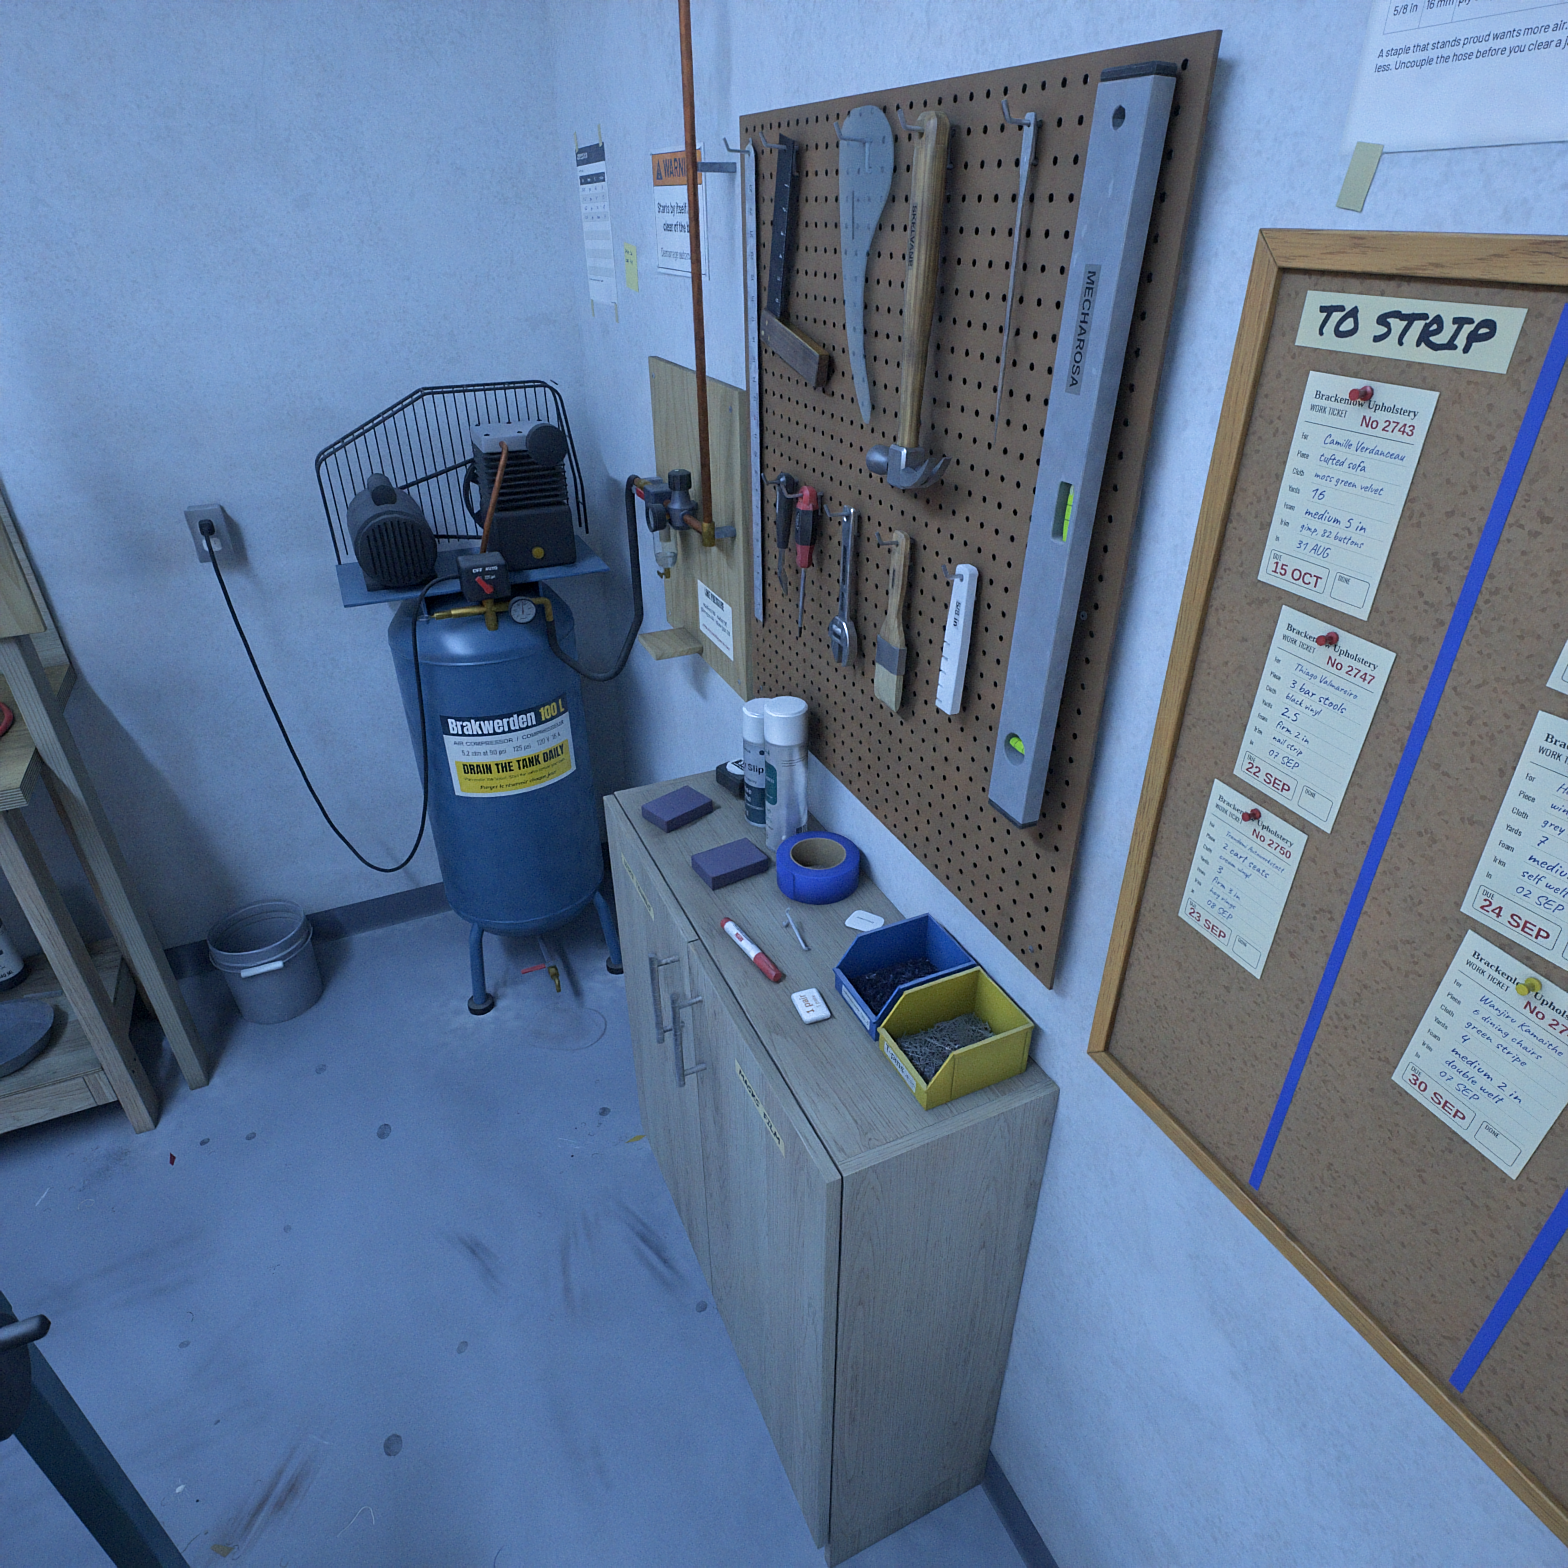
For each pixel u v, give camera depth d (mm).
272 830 2525
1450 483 575
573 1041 2405
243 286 1983
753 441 1427
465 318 2175
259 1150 2129
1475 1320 682
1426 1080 675
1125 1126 1022
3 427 1926
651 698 2414
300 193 1953
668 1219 1984
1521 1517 695
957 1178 1112
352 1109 2226
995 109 833
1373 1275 755
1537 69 502
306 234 1987
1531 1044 603
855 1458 1336
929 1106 1088
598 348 2169
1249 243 672
